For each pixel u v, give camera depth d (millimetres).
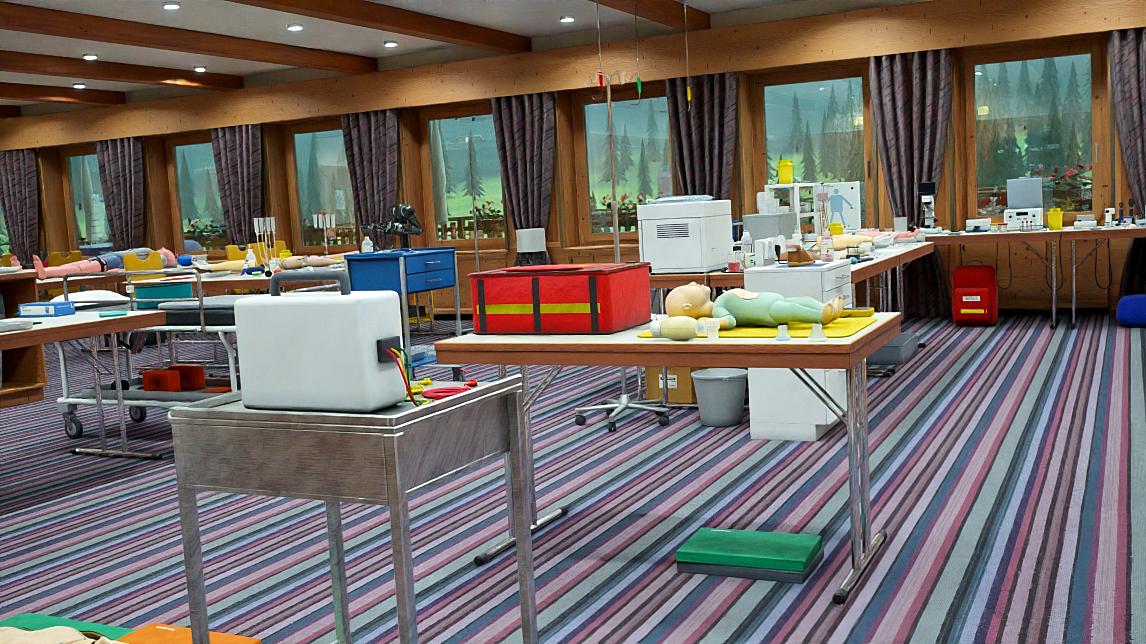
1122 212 8656
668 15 9376
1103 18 8740
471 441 2119
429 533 4069
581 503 4356
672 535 3874
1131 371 6541
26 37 9497
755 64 9987
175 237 13945
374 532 4123
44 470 5543
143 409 6714
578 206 11461
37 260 10031
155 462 5580
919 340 8351
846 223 9791
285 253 9529
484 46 10445
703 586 3350
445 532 4070
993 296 8855
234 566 3812
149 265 9451
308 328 1998
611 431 5690
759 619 3065
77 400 6280
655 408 5769
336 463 1918
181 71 11957
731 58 10076
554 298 3544
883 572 3381
